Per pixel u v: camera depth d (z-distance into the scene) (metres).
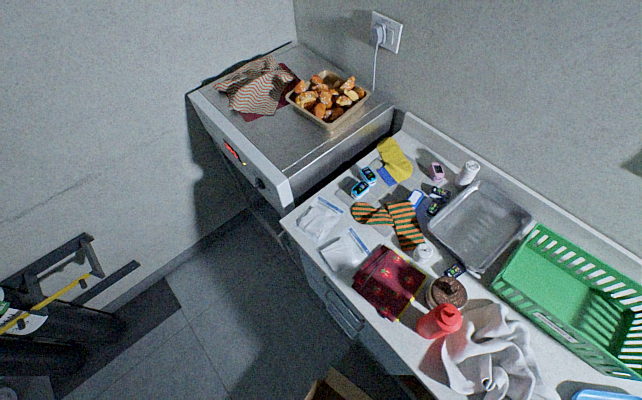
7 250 1.028
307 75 1.113
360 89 0.956
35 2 0.702
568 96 0.628
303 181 0.918
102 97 0.925
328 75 1.055
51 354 1.305
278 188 0.846
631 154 0.603
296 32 1.261
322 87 0.995
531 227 0.846
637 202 0.646
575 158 0.691
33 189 0.960
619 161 0.626
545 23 0.585
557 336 0.674
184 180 1.368
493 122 0.799
